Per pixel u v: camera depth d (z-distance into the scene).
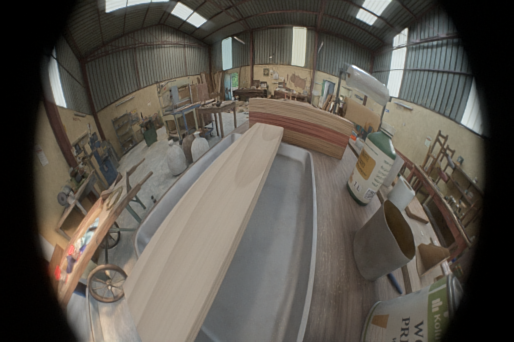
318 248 0.135
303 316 0.054
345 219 0.163
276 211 0.190
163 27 1.857
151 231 0.114
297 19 3.029
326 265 0.112
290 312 0.073
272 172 0.269
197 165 0.238
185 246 0.074
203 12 2.407
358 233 0.123
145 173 1.375
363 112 0.719
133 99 2.156
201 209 0.107
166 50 2.886
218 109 1.473
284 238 0.153
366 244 0.088
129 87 1.708
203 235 0.086
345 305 0.059
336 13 1.570
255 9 2.829
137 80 2.021
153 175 1.352
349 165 0.307
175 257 0.063
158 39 2.036
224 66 6.830
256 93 6.262
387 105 1.936
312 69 4.839
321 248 0.134
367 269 0.071
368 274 0.067
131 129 2.498
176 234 0.079
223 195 0.124
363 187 0.163
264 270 0.118
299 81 5.537
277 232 0.161
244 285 0.103
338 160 0.327
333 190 0.224
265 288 0.100
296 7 2.278
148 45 1.647
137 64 1.629
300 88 5.772
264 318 0.072
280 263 0.125
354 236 0.132
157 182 1.237
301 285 0.089
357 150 0.492
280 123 0.375
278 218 0.179
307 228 0.147
